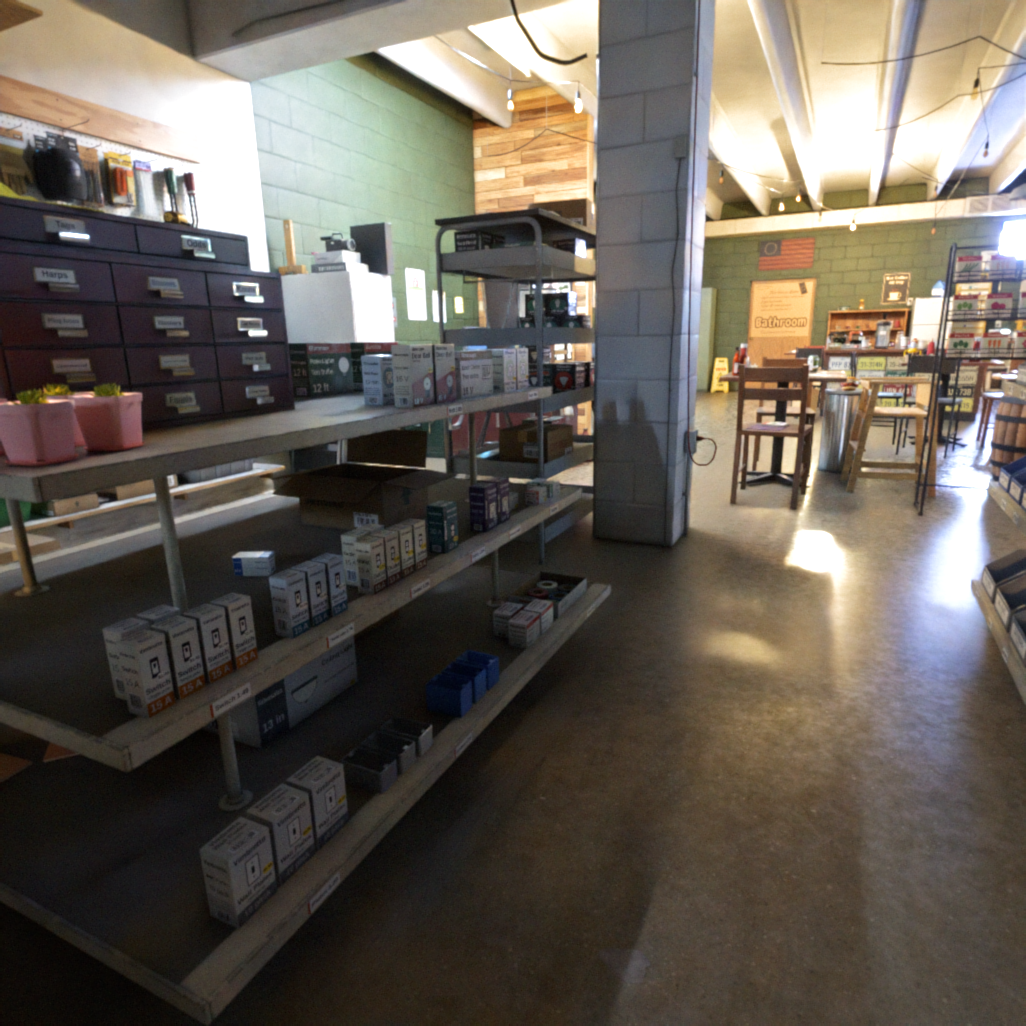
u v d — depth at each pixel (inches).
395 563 56.64
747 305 476.54
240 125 164.67
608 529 134.79
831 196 438.72
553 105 244.97
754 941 44.97
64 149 121.44
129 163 136.07
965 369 300.83
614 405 128.06
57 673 42.25
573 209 127.49
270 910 40.96
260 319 60.14
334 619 49.63
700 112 116.16
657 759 64.56
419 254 236.66
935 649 85.86
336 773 46.63
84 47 130.76
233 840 40.07
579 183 247.24
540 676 80.90
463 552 64.78
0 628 49.24
